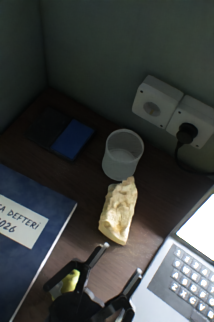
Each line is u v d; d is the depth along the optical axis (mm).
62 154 696
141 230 646
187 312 565
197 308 569
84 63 678
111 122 769
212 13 438
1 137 713
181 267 603
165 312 561
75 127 733
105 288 584
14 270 556
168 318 557
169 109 574
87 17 571
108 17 545
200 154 700
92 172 697
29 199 623
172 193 695
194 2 440
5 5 531
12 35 590
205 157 698
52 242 588
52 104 775
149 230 648
